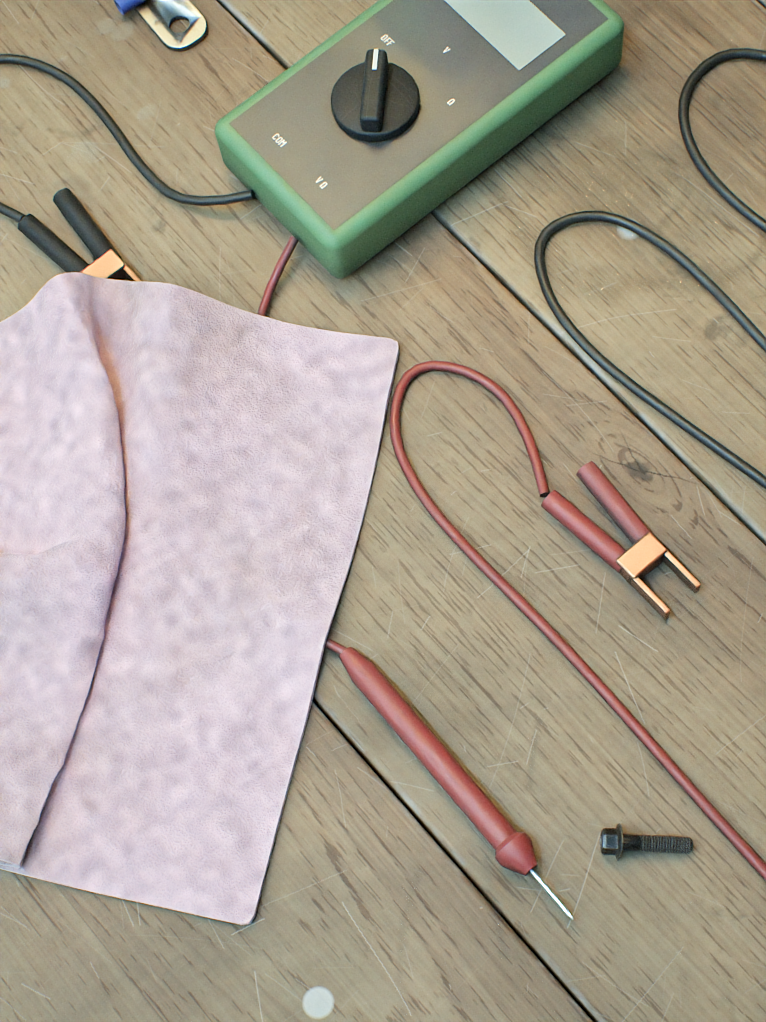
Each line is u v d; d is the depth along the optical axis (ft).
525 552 2.325
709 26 2.566
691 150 2.487
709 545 2.314
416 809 2.227
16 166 2.557
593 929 2.166
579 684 2.265
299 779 2.246
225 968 2.176
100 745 2.265
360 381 2.404
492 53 2.439
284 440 2.384
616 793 2.217
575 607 2.298
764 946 2.148
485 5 2.463
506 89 2.419
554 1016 2.135
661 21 2.573
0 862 2.215
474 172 2.468
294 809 2.234
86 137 2.566
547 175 2.503
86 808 2.240
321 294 2.463
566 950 2.160
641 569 2.273
